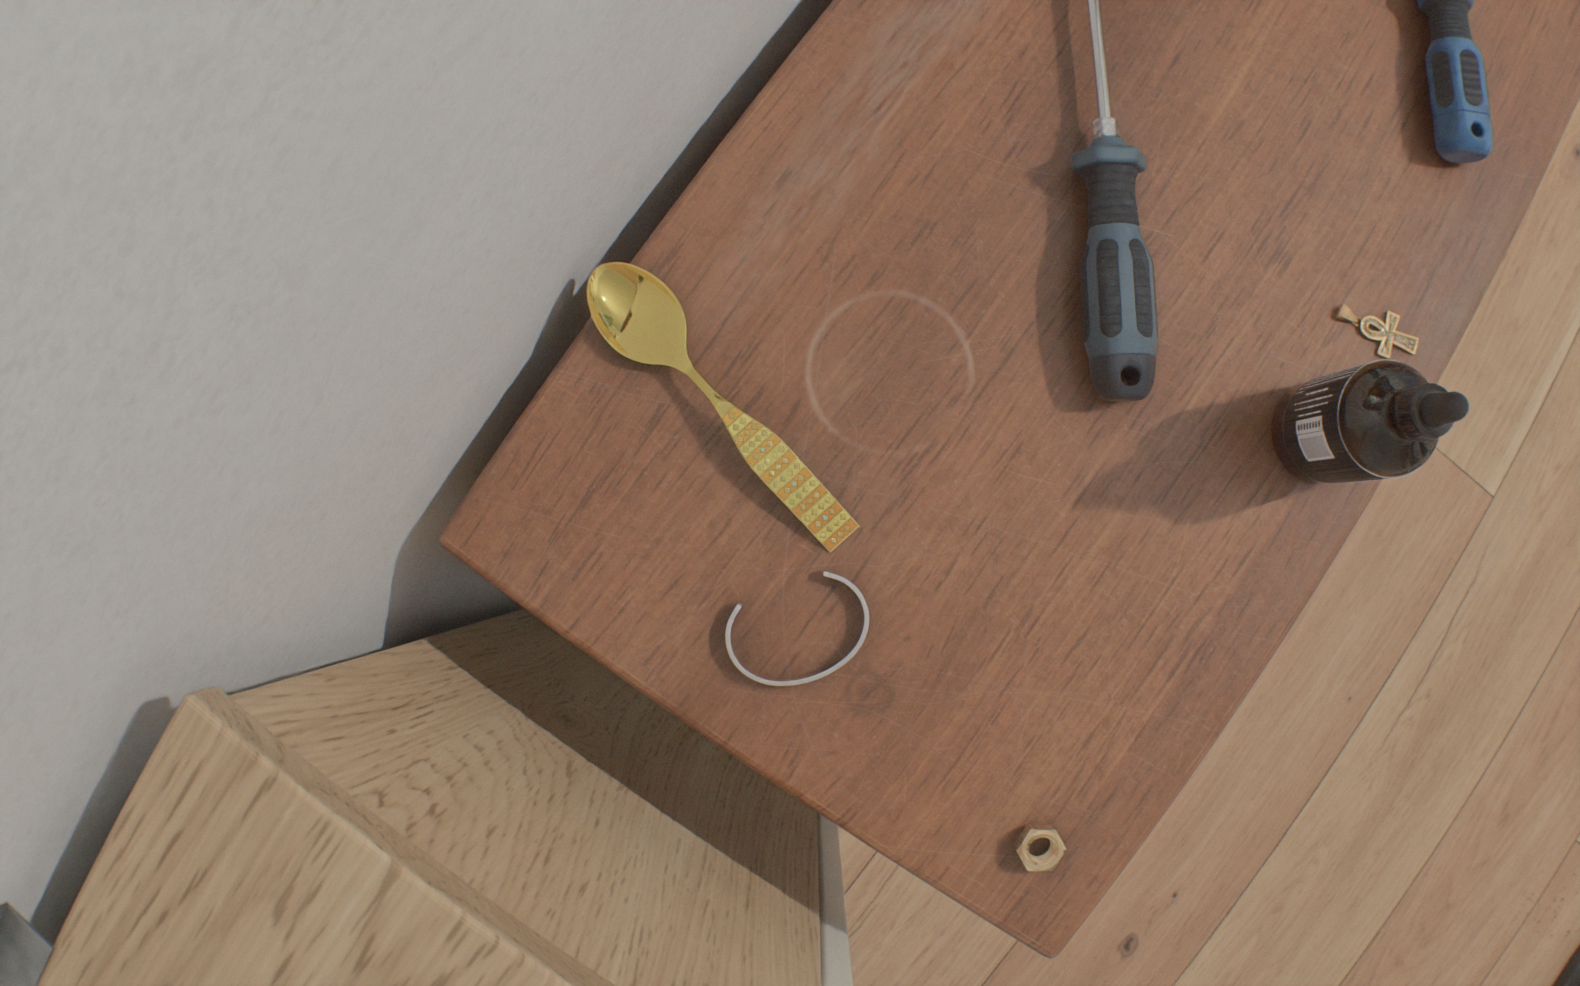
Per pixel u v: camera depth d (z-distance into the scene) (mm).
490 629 697
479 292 431
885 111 520
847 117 519
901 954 1316
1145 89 521
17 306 194
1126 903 1319
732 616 503
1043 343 516
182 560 331
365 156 290
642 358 507
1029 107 520
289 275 293
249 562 383
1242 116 520
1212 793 1324
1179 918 1318
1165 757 510
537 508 513
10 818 303
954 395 515
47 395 221
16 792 300
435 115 310
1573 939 1317
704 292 516
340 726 414
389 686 490
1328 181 520
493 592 807
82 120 181
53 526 251
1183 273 518
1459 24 498
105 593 295
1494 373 1342
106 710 335
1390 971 1316
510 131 363
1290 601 513
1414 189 520
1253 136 520
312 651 508
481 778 464
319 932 328
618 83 418
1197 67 521
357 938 328
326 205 288
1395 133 521
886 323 516
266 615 427
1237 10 522
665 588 512
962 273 517
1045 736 510
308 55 236
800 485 503
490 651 652
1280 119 521
